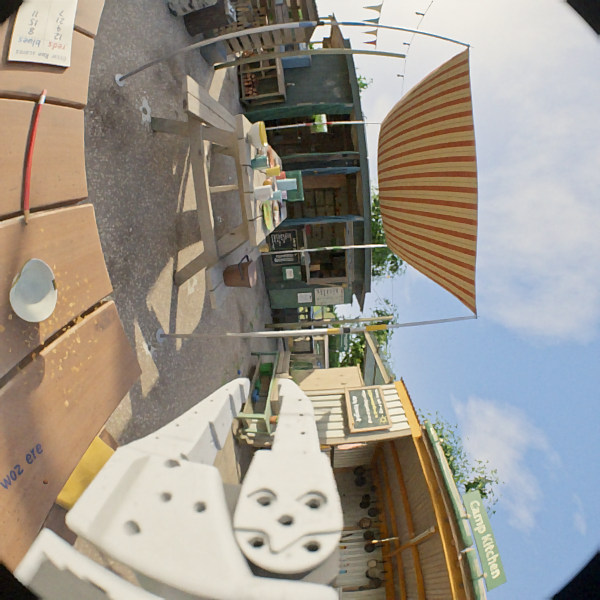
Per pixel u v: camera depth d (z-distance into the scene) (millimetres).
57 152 163
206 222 1468
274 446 66
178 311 1707
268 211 1577
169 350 1531
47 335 172
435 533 1368
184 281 1680
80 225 226
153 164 1337
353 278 4805
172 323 1609
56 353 182
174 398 1493
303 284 4970
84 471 309
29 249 149
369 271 4532
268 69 3009
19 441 97
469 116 852
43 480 104
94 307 273
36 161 135
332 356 9332
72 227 213
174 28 1079
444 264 1445
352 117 3610
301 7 1708
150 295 1372
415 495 2109
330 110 3448
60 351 188
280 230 4554
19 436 100
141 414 1114
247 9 1481
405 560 1672
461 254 1256
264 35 1775
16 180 115
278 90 3478
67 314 206
